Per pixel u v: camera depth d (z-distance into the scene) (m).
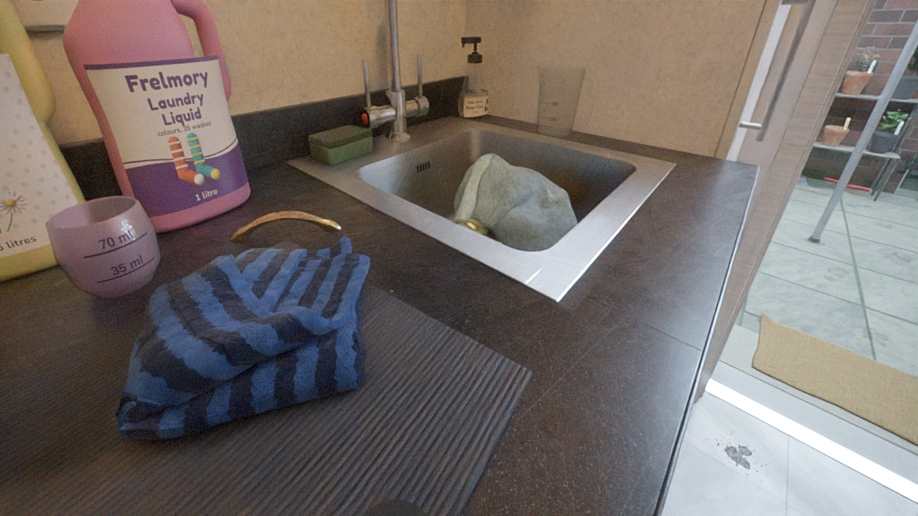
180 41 0.354
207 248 0.365
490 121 0.815
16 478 0.176
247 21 0.513
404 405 0.208
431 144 0.668
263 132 0.554
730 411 1.314
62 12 0.376
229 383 0.196
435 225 0.397
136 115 0.342
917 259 2.124
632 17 0.615
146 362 0.184
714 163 0.568
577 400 0.216
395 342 0.249
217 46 0.405
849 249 2.220
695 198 0.458
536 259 0.340
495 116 0.857
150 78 0.340
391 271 0.329
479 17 0.817
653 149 0.631
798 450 1.194
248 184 0.462
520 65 0.784
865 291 1.878
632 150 0.627
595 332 0.263
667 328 0.266
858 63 2.783
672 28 0.582
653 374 0.231
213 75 0.390
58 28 0.379
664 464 0.185
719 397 1.359
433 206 0.717
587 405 0.213
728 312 1.162
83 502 0.167
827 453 1.179
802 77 0.899
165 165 0.368
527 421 0.205
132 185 0.361
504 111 0.847
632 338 0.258
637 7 0.606
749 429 1.256
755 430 1.253
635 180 0.504
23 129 0.303
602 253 0.352
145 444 0.190
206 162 0.398
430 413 0.204
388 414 0.204
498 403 0.209
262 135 0.554
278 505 0.166
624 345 0.252
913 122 2.640
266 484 0.173
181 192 0.385
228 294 0.238
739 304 1.181
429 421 0.200
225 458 0.184
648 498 0.172
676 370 0.234
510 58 0.795
